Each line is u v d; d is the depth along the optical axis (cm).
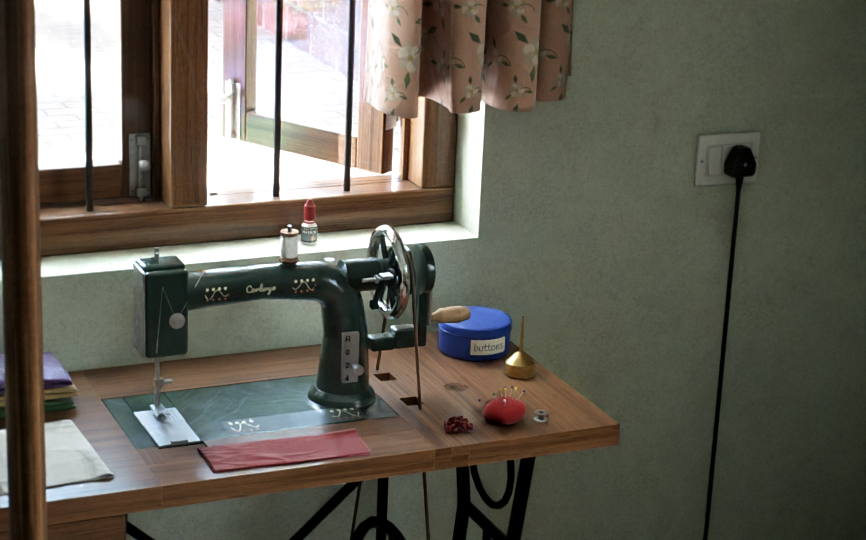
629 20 311.2
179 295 264.8
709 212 328.6
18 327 119.4
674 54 316.5
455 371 293.5
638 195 321.9
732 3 317.8
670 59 316.5
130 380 284.9
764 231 334.3
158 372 268.5
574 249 320.3
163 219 299.9
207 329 298.5
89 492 248.0
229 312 299.1
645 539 344.6
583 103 312.5
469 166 312.9
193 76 294.8
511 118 308.2
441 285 312.5
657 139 320.1
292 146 332.7
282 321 303.1
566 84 298.1
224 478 253.9
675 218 326.2
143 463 257.1
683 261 329.5
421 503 323.7
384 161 322.1
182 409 275.2
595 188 318.2
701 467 344.6
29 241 117.9
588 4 307.4
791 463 352.4
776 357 343.7
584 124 313.8
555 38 293.0
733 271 334.3
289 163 695.9
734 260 333.6
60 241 294.5
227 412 274.8
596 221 320.3
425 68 294.3
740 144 325.6
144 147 302.4
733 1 317.8
